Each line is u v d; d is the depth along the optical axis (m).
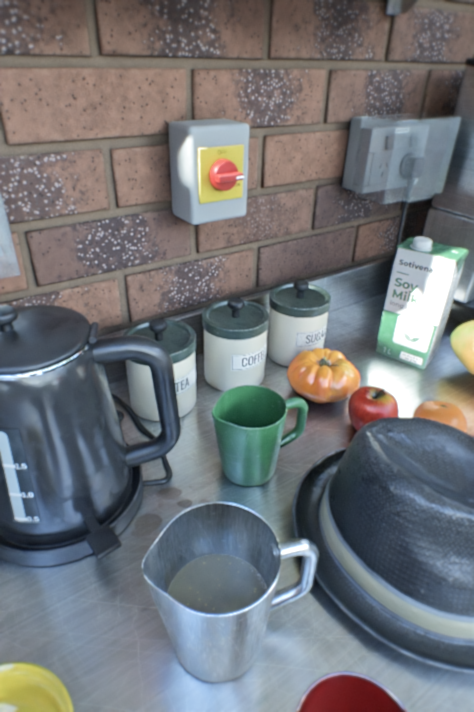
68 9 0.501
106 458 0.476
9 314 0.412
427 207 1.020
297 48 0.670
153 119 0.602
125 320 0.725
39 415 0.408
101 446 0.466
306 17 0.656
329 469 0.587
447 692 0.391
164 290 0.731
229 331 0.662
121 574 0.470
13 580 0.462
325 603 0.451
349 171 0.807
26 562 0.470
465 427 0.618
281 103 0.695
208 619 0.325
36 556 0.464
